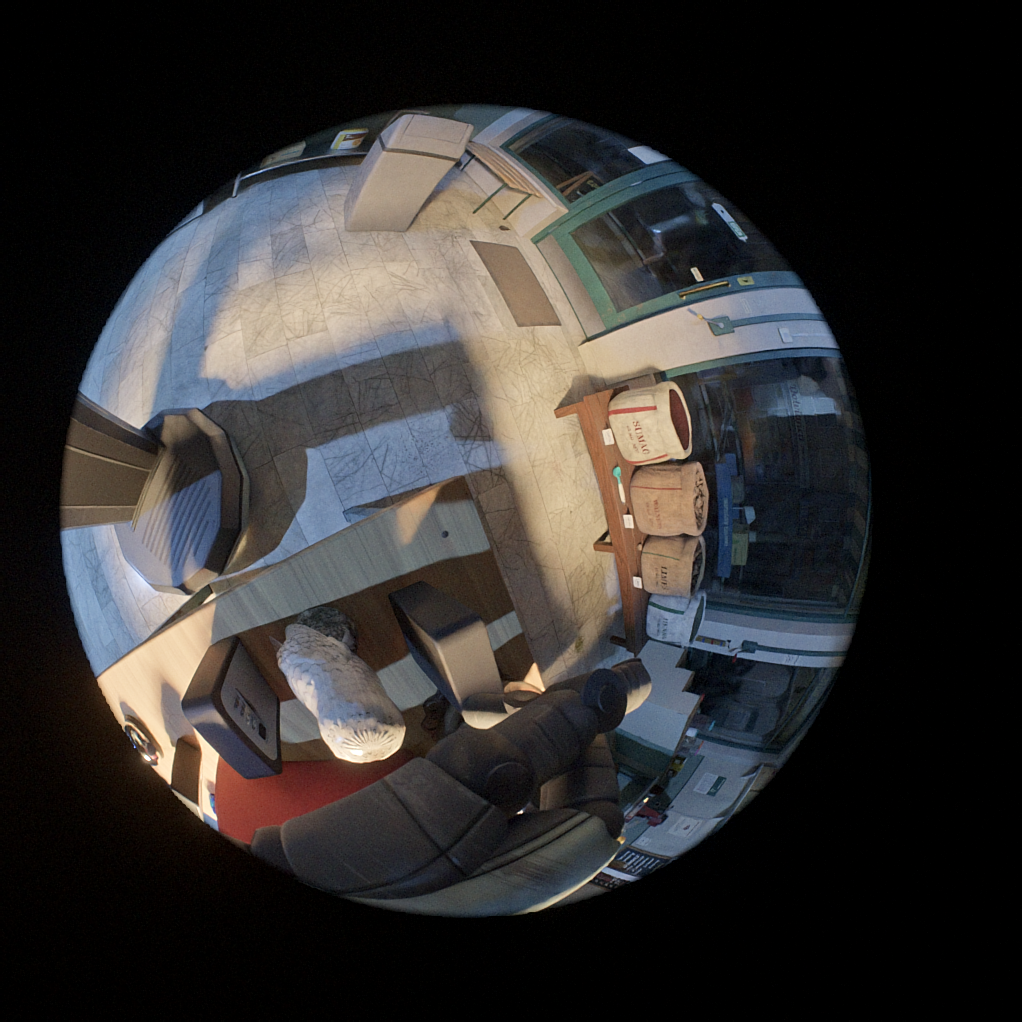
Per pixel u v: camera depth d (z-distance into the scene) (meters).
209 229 0.393
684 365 1.195
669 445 1.101
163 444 0.455
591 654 1.772
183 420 0.492
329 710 0.118
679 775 1.604
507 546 1.362
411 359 1.109
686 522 1.165
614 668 0.082
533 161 1.811
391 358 1.065
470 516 0.329
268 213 0.597
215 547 0.575
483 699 0.113
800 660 0.693
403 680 0.288
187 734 0.132
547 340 1.516
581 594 1.662
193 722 0.083
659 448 1.165
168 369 0.565
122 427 0.240
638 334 1.280
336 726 0.110
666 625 1.465
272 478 0.862
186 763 0.088
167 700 0.130
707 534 2.168
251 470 0.819
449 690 0.197
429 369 1.151
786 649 0.855
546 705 0.062
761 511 7.450
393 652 0.283
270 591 0.223
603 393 1.344
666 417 1.046
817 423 3.603
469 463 1.255
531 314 1.447
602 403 1.333
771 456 7.076
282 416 0.868
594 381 1.698
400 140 0.303
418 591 0.265
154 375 0.523
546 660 1.533
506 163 0.879
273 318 0.795
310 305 0.868
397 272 1.044
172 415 0.468
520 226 1.383
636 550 1.515
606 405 1.352
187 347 0.601
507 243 1.389
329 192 0.745
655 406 1.097
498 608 0.351
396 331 1.068
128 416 0.466
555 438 1.524
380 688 0.152
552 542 1.515
